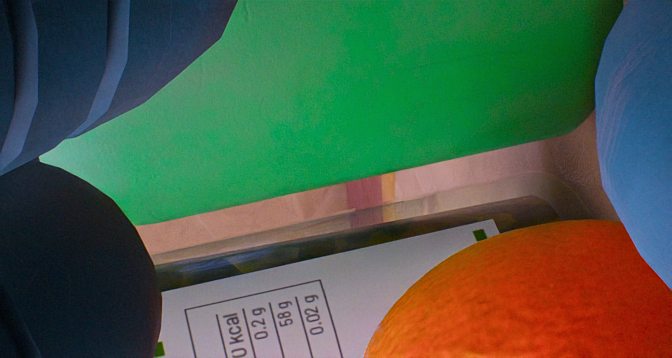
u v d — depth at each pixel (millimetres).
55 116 87
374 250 285
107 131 237
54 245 112
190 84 235
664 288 209
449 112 251
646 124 96
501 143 264
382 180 566
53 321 109
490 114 254
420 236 287
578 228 222
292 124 244
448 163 431
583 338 203
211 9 94
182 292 281
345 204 693
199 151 243
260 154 247
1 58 80
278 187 257
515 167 351
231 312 276
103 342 113
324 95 242
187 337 273
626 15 101
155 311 120
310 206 687
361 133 249
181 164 244
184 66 96
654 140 95
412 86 245
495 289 211
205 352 271
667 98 94
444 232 288
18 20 81
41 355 108
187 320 275
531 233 222
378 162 258
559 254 214
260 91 239
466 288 214
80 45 85
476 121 254
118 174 243
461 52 243
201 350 271
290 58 237
